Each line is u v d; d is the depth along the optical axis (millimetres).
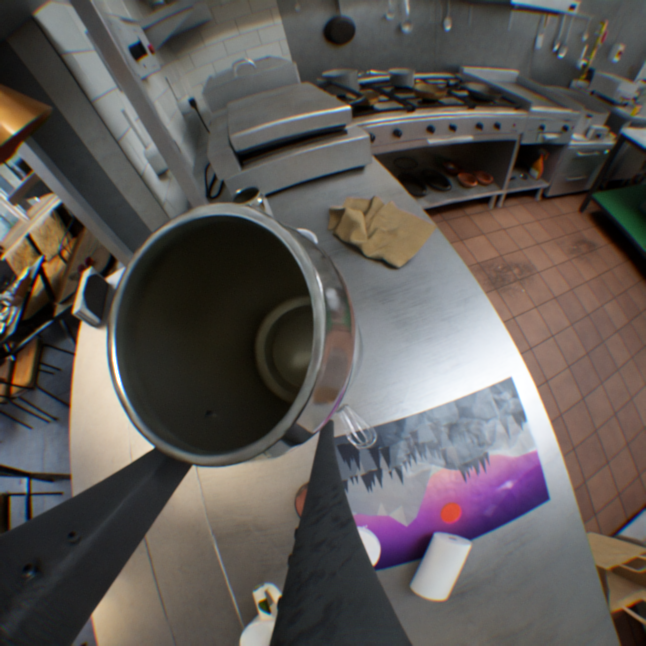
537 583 201
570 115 916
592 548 566
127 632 236
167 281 82
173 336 93
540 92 1073
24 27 127
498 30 917
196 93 1114
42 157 283
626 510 664
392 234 506
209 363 117
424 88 1048
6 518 787
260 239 87
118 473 54
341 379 59
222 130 552
